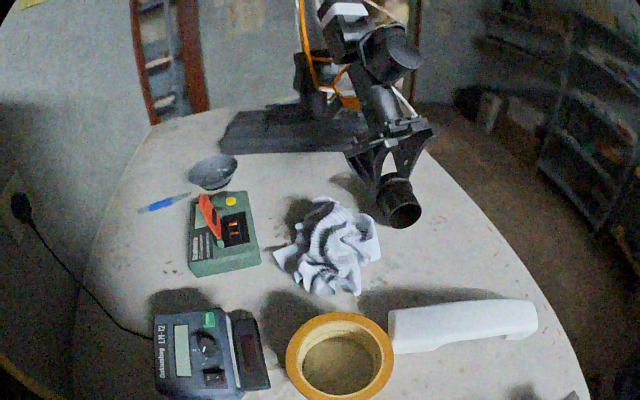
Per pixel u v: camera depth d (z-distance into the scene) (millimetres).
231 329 257
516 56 1953
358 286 313
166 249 362
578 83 1259
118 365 202
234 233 345
